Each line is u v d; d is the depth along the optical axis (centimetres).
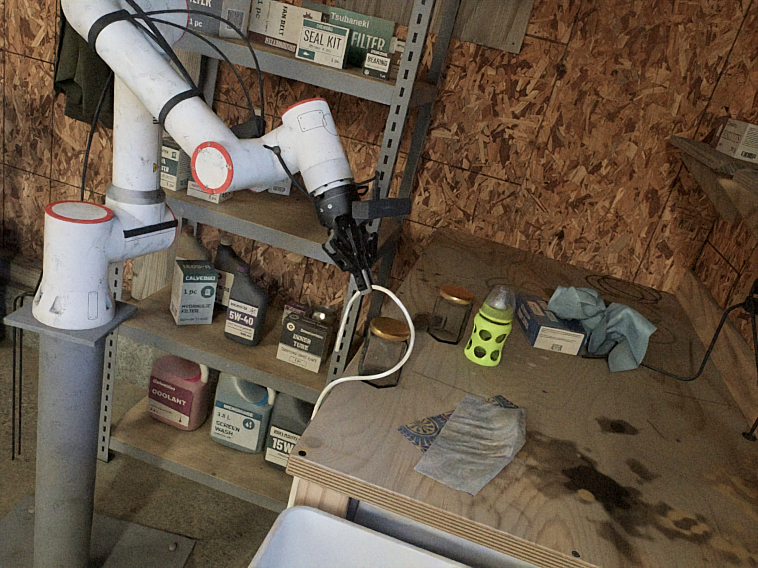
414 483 82.4
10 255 244.1
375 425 92.3
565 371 123.7
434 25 181.5
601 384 122.1
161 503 188.9
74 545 144.4
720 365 141.5
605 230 189.4
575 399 114.0
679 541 84.0
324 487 82.7
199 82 188.9
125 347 234.3
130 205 124.7
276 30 161.0
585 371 125.8
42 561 144.4
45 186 234.1
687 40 168.3
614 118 178.8
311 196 103.7
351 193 100.4
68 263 116.0
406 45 135.8
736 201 128.0
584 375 124.0
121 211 124.2
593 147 182.7
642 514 87.5
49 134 226.4
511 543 77.9
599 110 179.1
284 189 188.2
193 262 188.1
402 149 196.7
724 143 146.0
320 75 142.7
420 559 77.4
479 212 197.1
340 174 99.7
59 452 132.2
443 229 197.3
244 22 162.3
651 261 189.0
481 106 186.7
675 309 176.7
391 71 158.0
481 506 81.2
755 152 137.3
